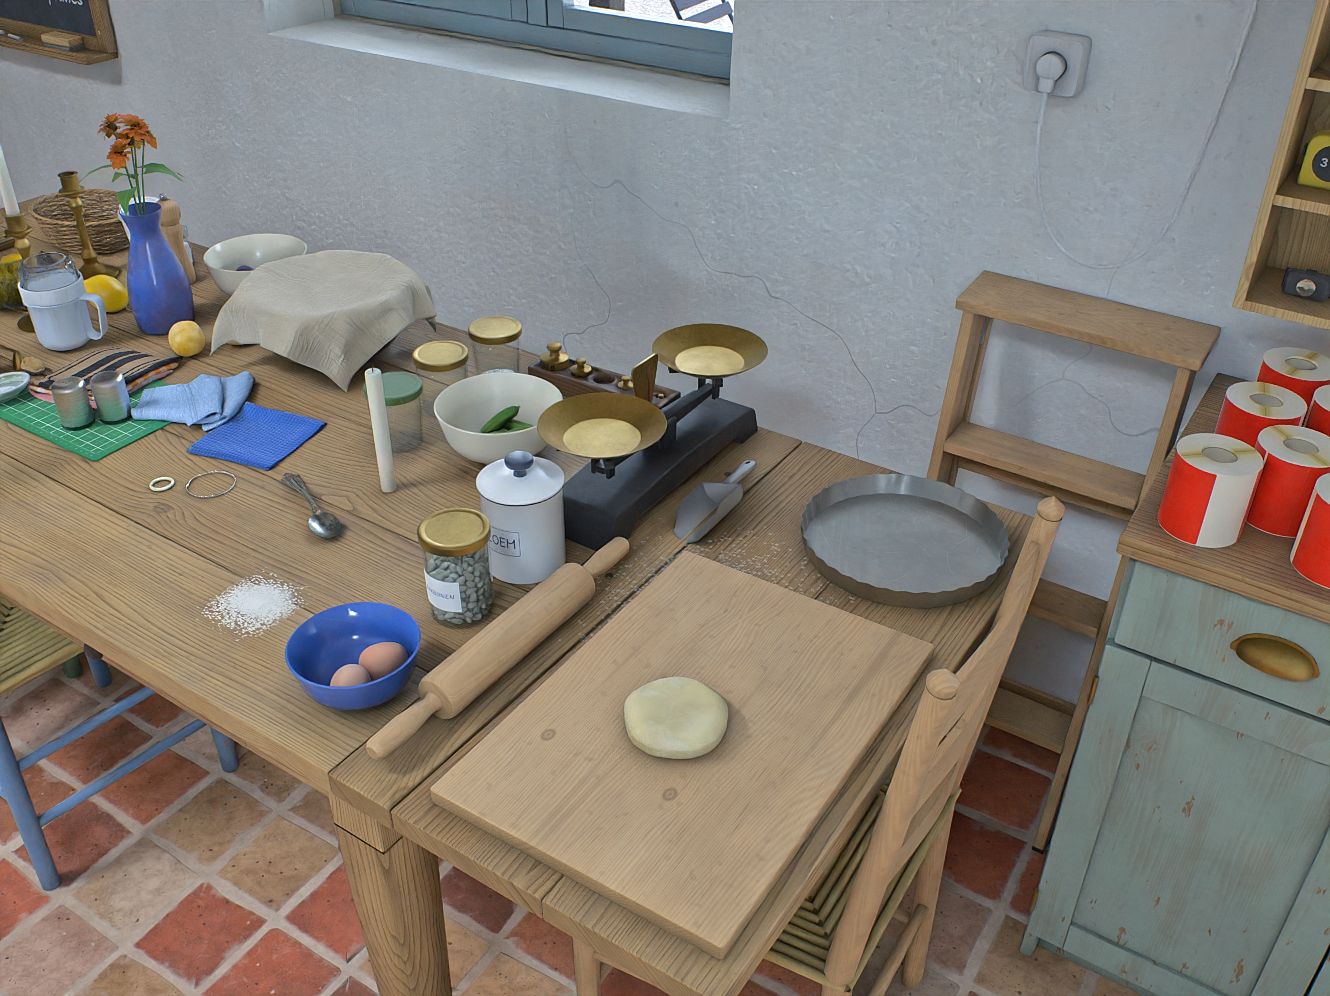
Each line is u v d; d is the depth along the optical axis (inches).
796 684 53.94
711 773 49.39
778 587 59.84
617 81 93.09
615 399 65.20
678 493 68.28
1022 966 76.87
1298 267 67.44
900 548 63.97
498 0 101.09
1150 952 70.83
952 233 78.90
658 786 48.77
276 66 107.56
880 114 77.90
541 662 56.17
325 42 103.60
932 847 68.20
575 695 53.19
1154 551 57.67
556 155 94.48
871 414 89.04
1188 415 75.61
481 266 104.88
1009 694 84.11
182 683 54.70
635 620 57.57
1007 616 50.55
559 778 49.07
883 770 50.76
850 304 85.73
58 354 82.24
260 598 59.93
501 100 94.96
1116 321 72.44
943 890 81.85
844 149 80.47
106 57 118.30
